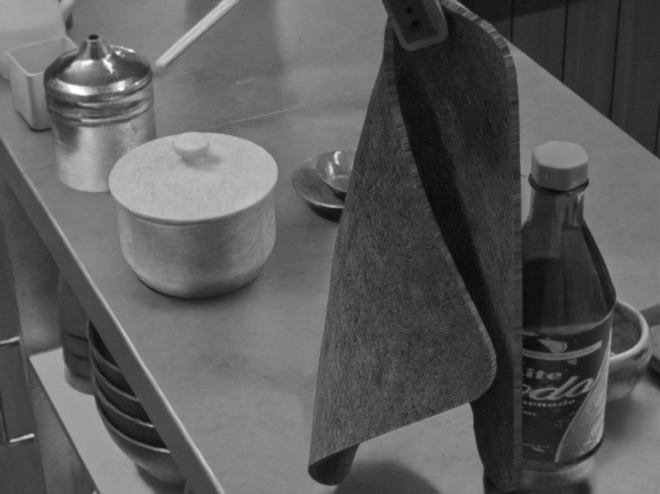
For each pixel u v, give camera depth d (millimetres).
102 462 1420
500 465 811
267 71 1358
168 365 1031
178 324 1067
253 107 1307
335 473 926
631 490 926
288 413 989
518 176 733
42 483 1645
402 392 781
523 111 1293
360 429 804
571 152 783
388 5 727
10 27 1317
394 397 785
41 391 1581
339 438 819
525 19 2560
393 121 743
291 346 1044
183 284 1074
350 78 1345
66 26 1427
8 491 1934
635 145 1245
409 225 753
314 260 1125
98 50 1173
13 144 1266
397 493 928
